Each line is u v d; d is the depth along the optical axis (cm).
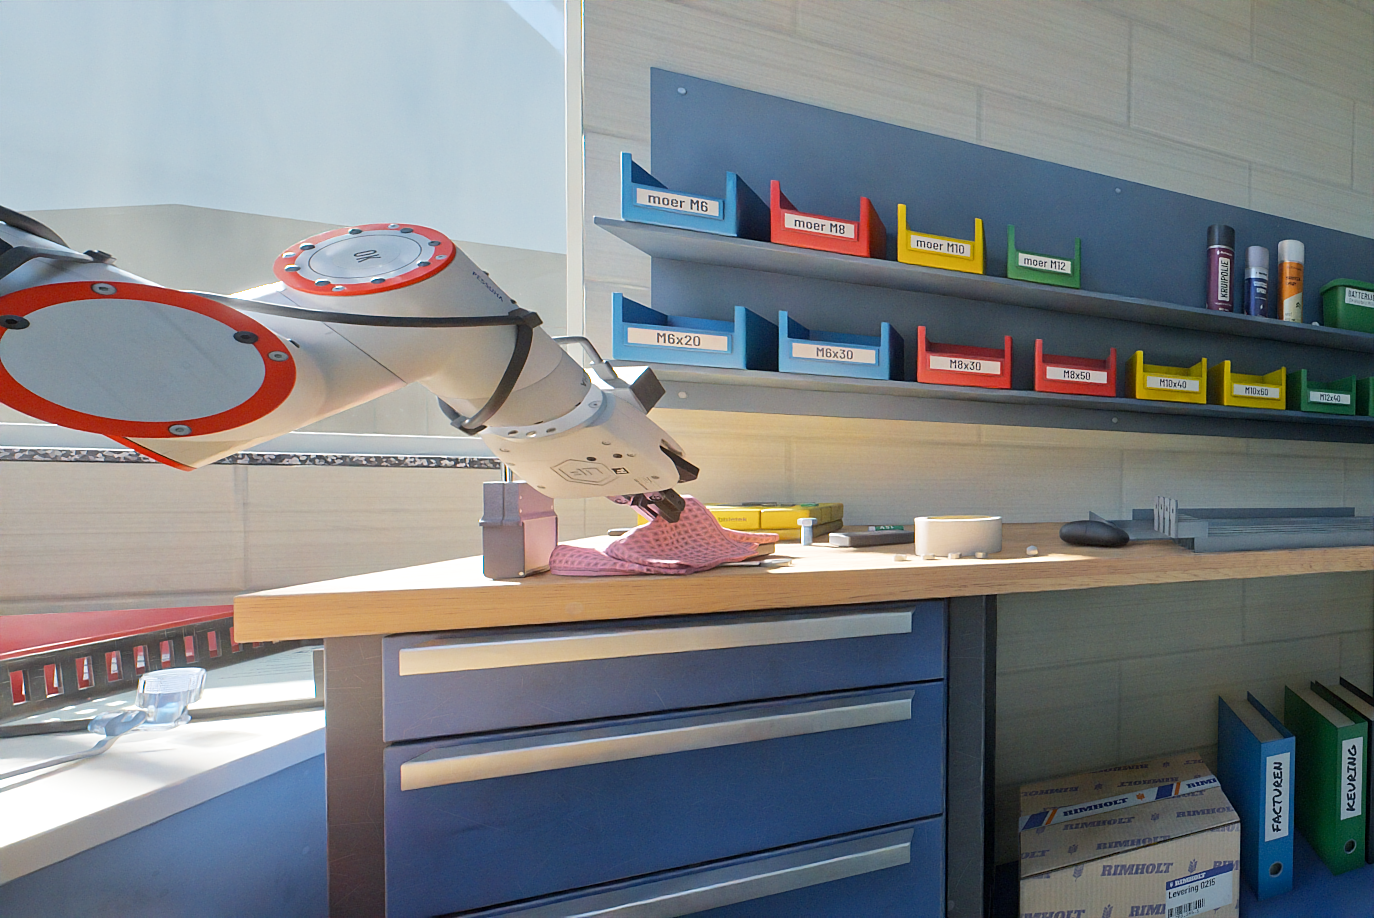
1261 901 119.7
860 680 71.4
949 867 77.7
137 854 50.1
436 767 54.4
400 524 92.4
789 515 92.6
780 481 113.1
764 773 67.6
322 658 65.8
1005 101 128.3
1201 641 151.9
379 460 91.3
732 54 108.2
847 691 71.2
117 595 81.6
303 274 40.2
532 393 50.0
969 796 78.5
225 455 39.4
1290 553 94.6
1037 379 116.9
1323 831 132.2
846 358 102.7
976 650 78.4
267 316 39.0
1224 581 154.2
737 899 64.2
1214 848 108.0
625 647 59.7
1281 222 157.1
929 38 121.8
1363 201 170.0
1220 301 138.5
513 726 58.7
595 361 58.9
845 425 117.3
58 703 63.7
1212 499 152.1
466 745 57.2
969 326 125.3
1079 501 137.5
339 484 89.6
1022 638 132.9
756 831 67.4
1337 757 127.1
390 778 55.3
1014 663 132.3
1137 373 125.7
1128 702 143.9
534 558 61.5
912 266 107.5
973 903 79.1
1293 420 155.8
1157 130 143.1
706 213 94.1
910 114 120.7
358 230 42.9
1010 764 132.5
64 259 29.9
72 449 79.6
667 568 63.4
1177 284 145.0
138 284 30.8
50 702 63.2
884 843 71.1
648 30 103.2
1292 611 163.5
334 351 40.7
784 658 68.1
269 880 59.0
